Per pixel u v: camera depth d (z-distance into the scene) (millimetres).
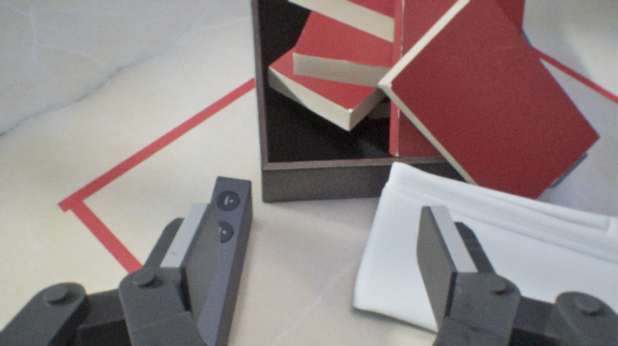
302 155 491
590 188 502
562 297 105
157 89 531
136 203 452
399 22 402
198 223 136
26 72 530
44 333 95
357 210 466
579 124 409
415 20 397
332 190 454
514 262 368
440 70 382
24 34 562
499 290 105
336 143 503
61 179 460
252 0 533
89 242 427
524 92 396
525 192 419
